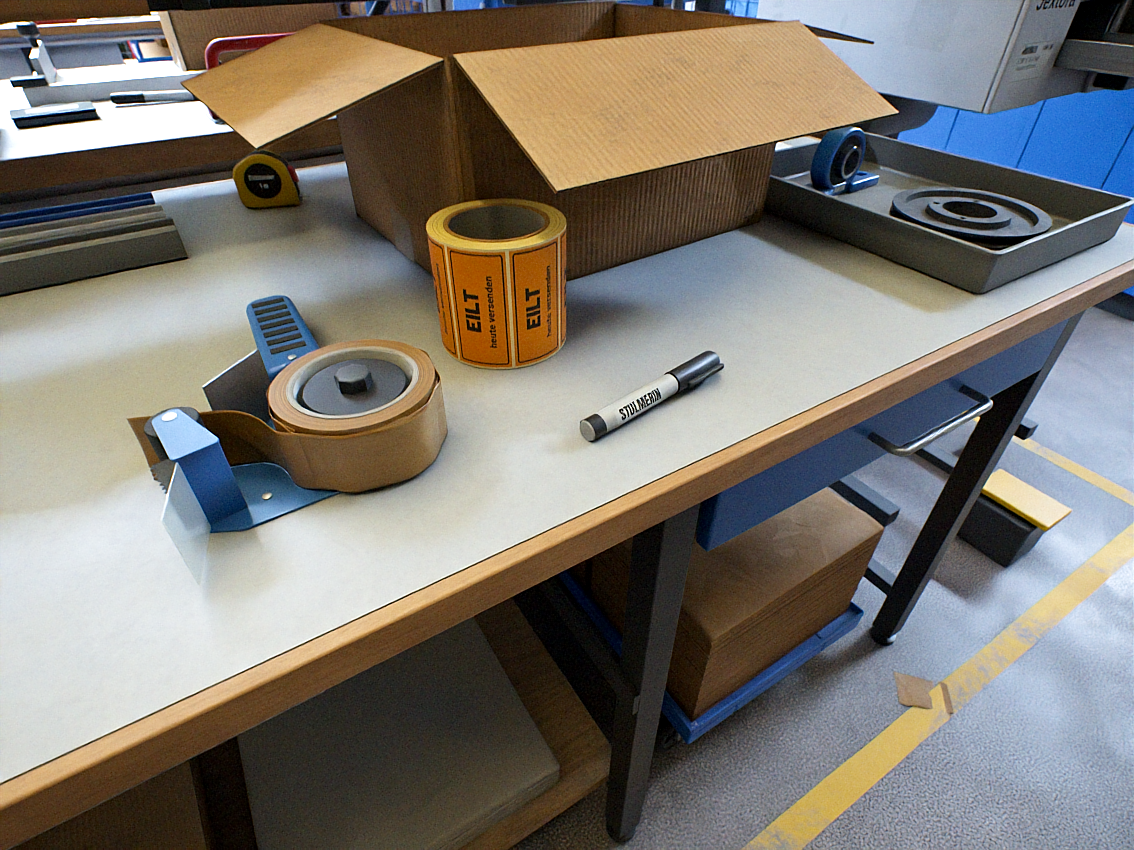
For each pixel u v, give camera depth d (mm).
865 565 1058
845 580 1037
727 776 1068
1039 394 1943
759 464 451
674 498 413
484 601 361
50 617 329
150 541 370
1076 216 751
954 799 1038
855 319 579
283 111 469
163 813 824
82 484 409
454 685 954
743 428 453
